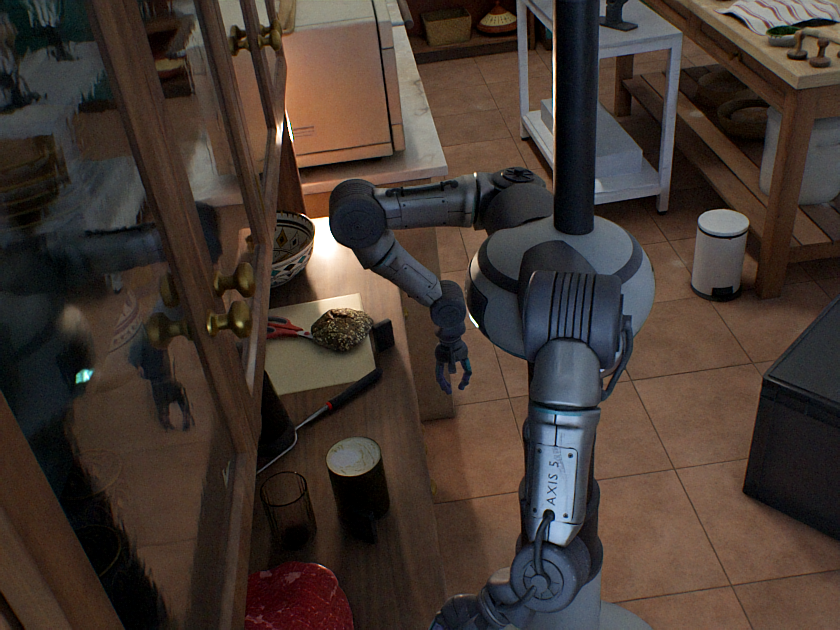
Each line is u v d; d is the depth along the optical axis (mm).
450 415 2671
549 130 4012
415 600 1100
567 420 697
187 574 552
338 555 1172
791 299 2996
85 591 368
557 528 712
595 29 931
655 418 2580
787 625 1975
